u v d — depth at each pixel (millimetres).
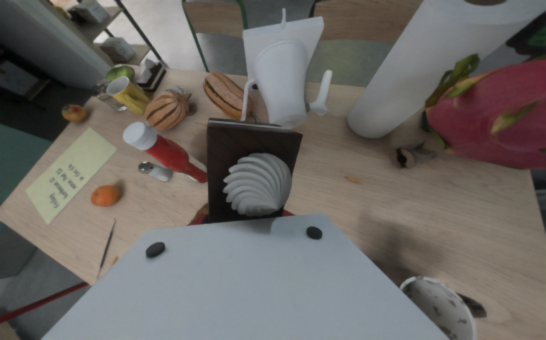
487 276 249
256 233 59
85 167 488
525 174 290
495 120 91
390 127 323
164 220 379
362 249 290
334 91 434
